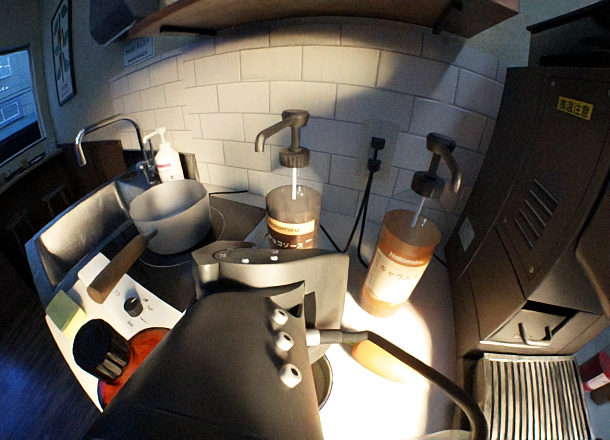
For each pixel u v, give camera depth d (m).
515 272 0.175
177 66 0.442
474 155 0.341
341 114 0.402
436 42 0.256
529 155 0.169
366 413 0.202
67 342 0.202
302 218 0.261
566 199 0.105
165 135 0.599
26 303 0.829
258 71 0.401
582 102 0.066
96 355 0.063
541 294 0.131
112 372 0.067
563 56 0.131
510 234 0.200
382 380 0.236
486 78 0.252
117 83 0.536
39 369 0.527
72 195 1.524
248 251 0.134
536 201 0.154
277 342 0.063
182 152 0.614
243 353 0.051
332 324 0.153
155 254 0.329
